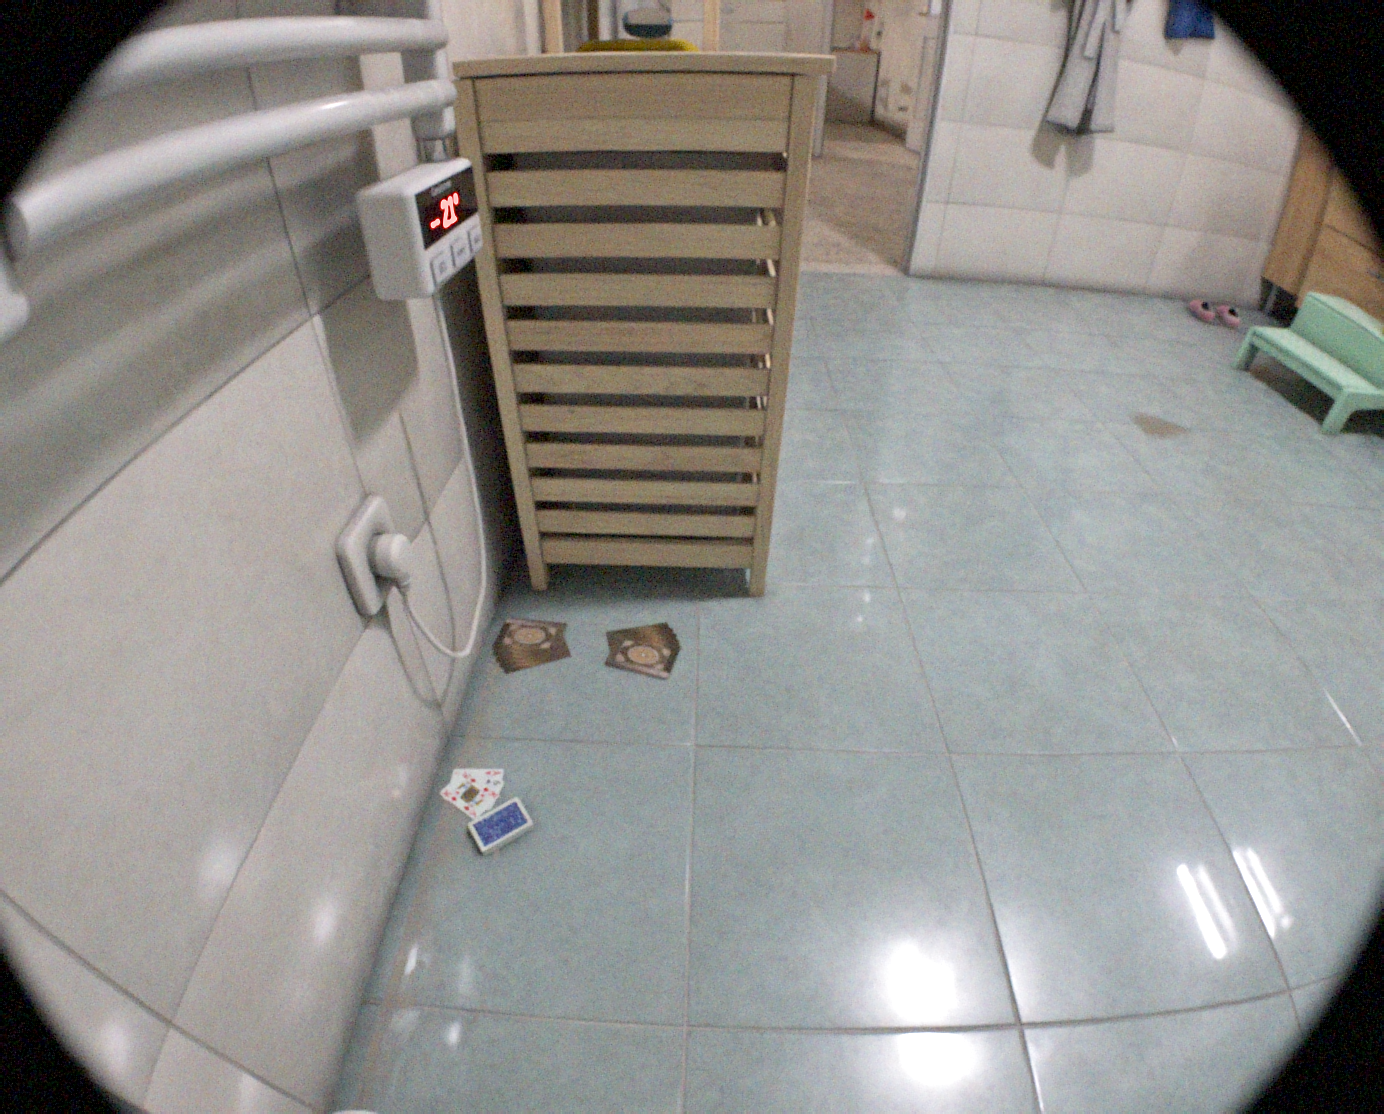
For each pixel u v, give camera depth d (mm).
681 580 1022
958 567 1049
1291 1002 534
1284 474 1302
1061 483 1246
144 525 328
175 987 338
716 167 661
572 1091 519
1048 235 2170
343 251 512
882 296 2102
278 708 455
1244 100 1802
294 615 473
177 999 338
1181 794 728
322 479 505
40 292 249
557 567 1045
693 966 600
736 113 607
